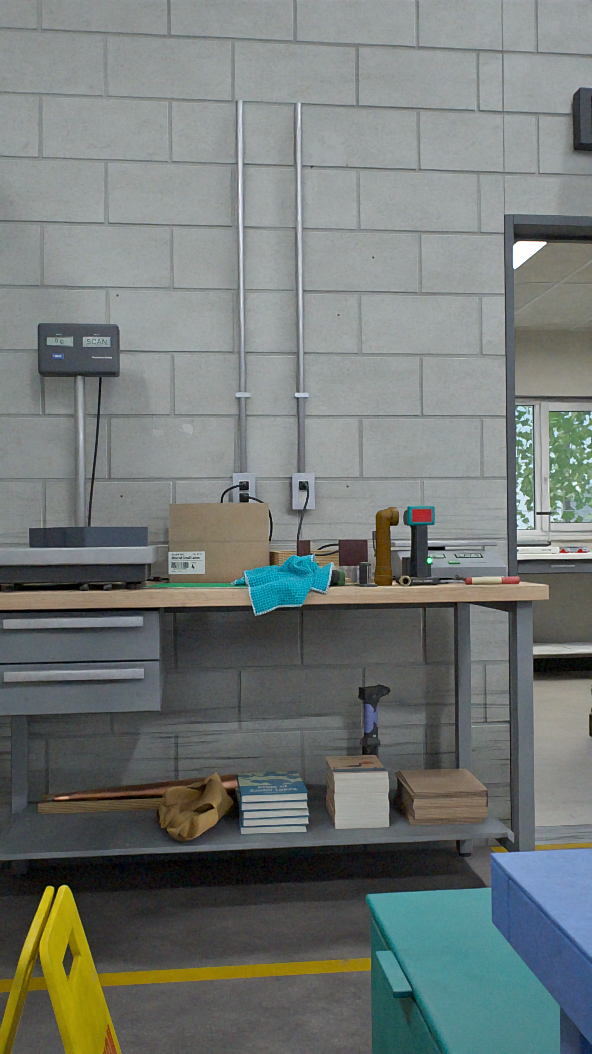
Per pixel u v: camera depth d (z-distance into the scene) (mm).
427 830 2784
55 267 3184
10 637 2508
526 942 642
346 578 2869
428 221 3322
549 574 7660
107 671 2501
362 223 3297
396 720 3299
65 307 3187
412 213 3316
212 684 3231
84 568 2559
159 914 2760
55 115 3187
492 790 3334
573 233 3467
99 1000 1209
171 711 3216
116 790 3067
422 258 3320
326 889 2943
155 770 3210
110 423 3202
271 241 3263
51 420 3180
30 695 2512
